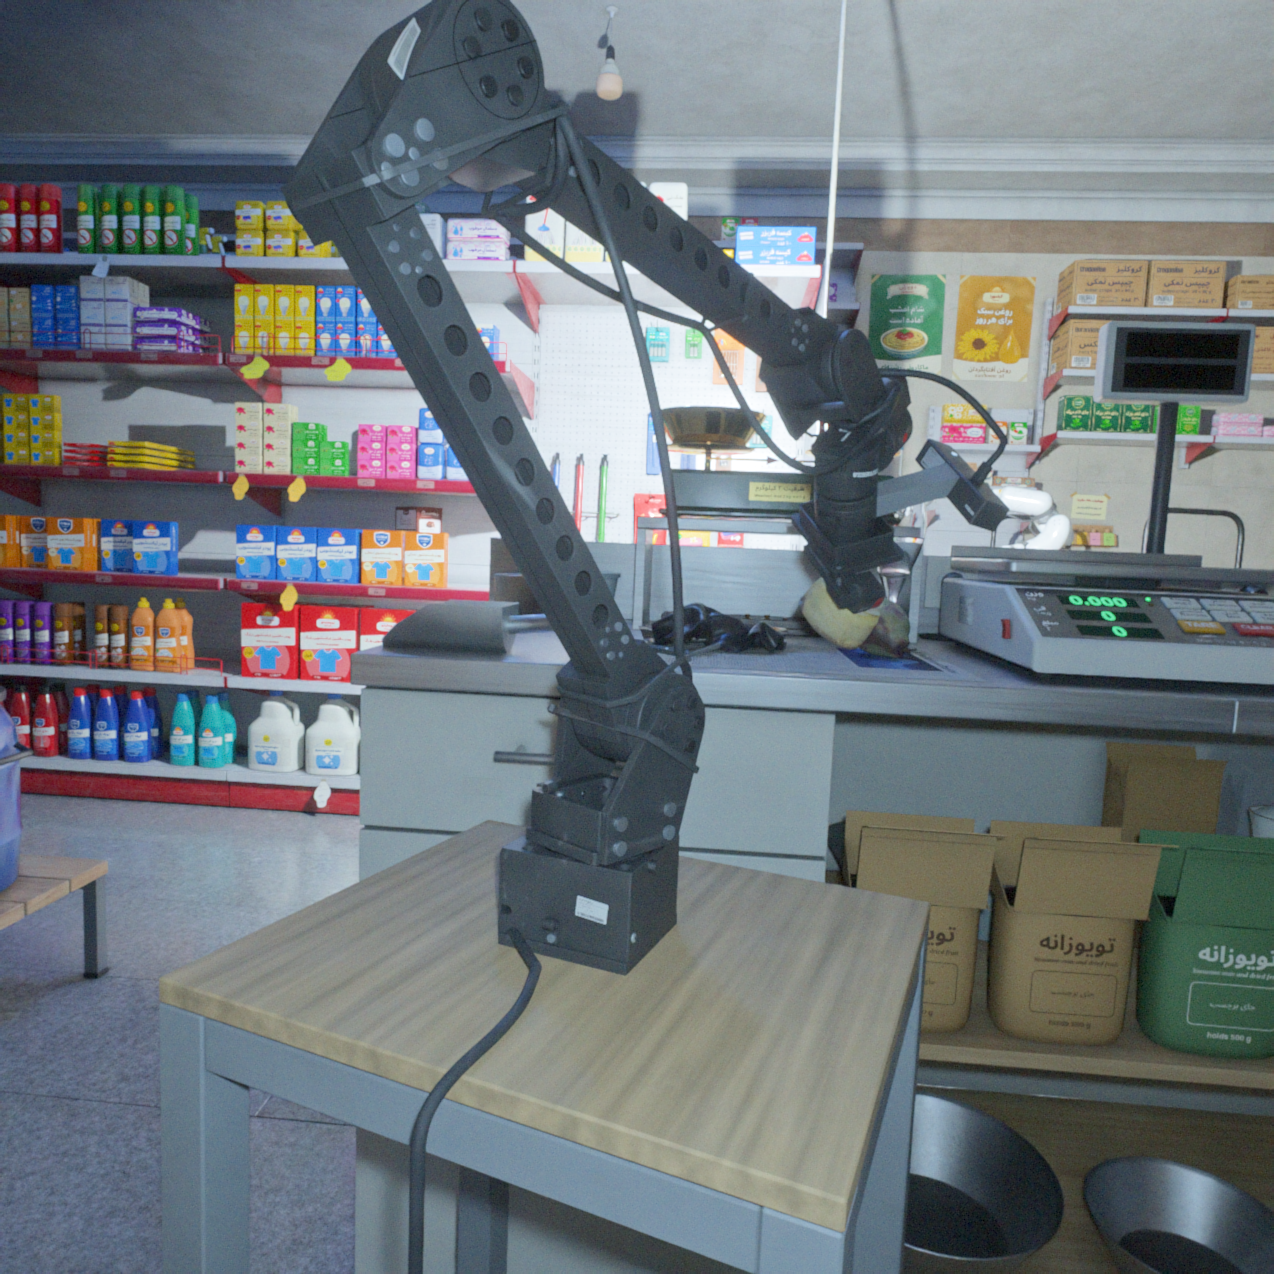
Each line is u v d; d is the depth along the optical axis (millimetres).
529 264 2931
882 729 1490
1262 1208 1170
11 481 3419
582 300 3251
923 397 5680
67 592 3605
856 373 742
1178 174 5165
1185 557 1270
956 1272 1059
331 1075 487
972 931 1002
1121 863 958
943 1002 1003
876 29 4102
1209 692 926
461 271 2958
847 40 4199
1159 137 5022
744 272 643
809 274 2859
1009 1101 1506
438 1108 459
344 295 3015
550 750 957
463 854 764
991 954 1036
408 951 582
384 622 3116
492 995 530
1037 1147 1391
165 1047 537
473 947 591
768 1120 424
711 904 679
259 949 576
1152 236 5474
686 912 662
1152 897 1009
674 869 628
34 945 2123
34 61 4700
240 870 2640
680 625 590
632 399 3335
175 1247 547
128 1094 1583
